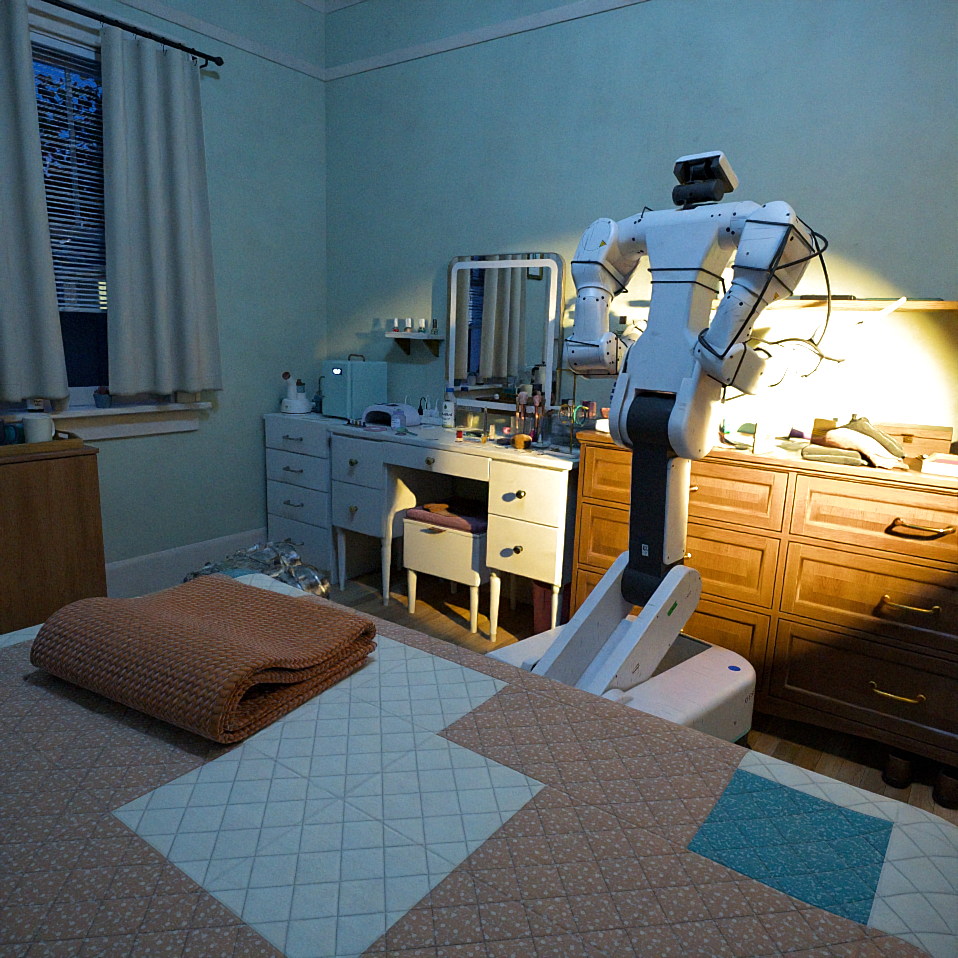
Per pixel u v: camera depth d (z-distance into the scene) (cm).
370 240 342.8
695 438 163.0
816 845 84.2
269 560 288.0
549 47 274.3
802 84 225.5
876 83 213.9
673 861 80.9
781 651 206.9
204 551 329.0
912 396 220.1
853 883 78.1
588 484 236.5
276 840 81.9
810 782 94.9
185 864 77.7
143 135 267.6
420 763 97.6
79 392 282.5
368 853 80.4
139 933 68.7
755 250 146.3
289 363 353.5
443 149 310.2
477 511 290.7
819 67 222.1
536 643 186.8
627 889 76.6
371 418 322.1
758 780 95.5
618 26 257.4
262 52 314.5
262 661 102.6
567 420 259.7
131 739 100.6
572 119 273.0
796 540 200.2
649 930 71.3
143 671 104.0
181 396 308.0
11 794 87.9
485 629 287.6
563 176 278.7
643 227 170.5
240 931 69.4
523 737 104.8
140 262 278.8
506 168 293.1
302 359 359.6
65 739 99.9
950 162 206.0
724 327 152.1
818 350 160.9
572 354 180.1
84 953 66.2
